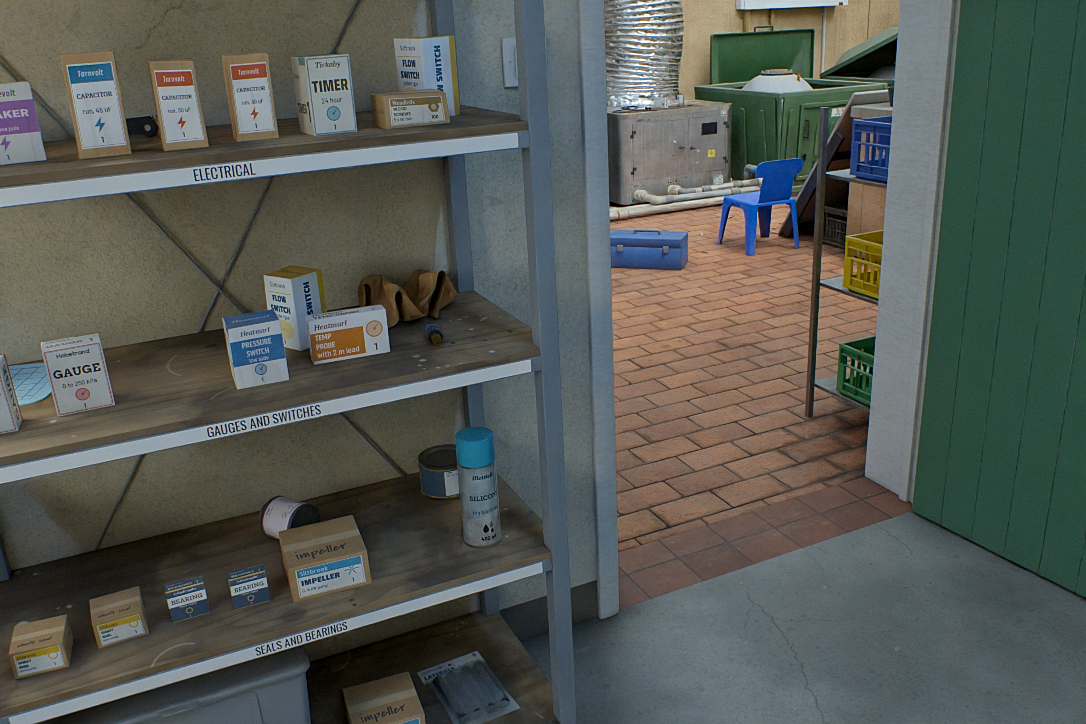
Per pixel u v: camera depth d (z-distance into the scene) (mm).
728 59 7704
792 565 2328
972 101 2107
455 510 1701
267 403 1275
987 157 2105
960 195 2188
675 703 1885
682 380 3521
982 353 2228
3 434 1216
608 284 1903
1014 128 2032
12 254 1439
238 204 1562
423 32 1607
